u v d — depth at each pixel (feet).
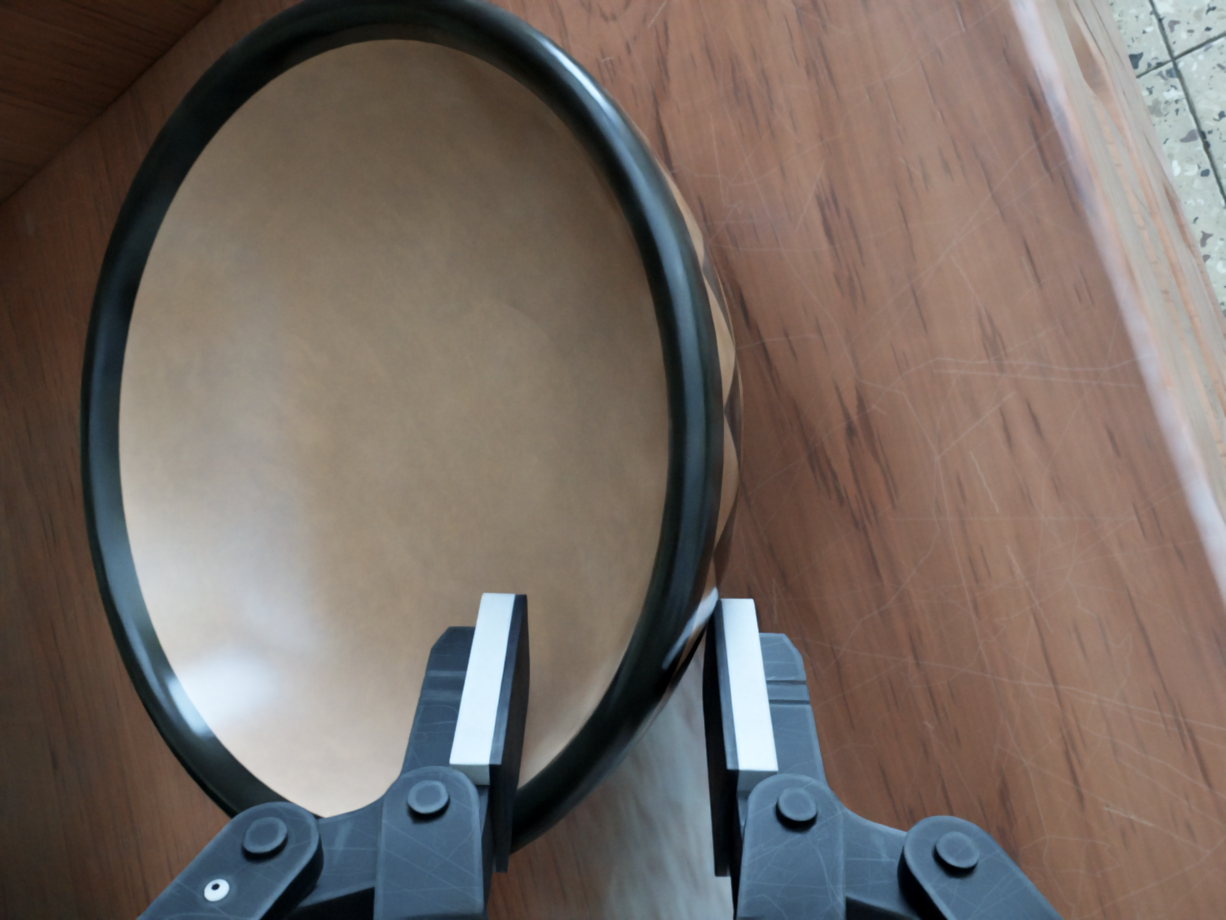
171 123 0.631
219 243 0.687
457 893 0.385
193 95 0.619
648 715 0.471
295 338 0.721
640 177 0.451
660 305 0.446
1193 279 1.288
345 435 0.723
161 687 0.661
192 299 0.700
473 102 0.573
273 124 0.634
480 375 0.670
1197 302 1.183
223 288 0.703
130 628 0.675
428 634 0.675
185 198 0.662
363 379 0.714
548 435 0.638
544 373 0.637
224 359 0.721
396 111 0.612
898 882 0.412
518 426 0.655
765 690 0.482
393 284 0.690
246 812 0.413
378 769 0.623
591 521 0.608
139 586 0.688
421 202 0.656
